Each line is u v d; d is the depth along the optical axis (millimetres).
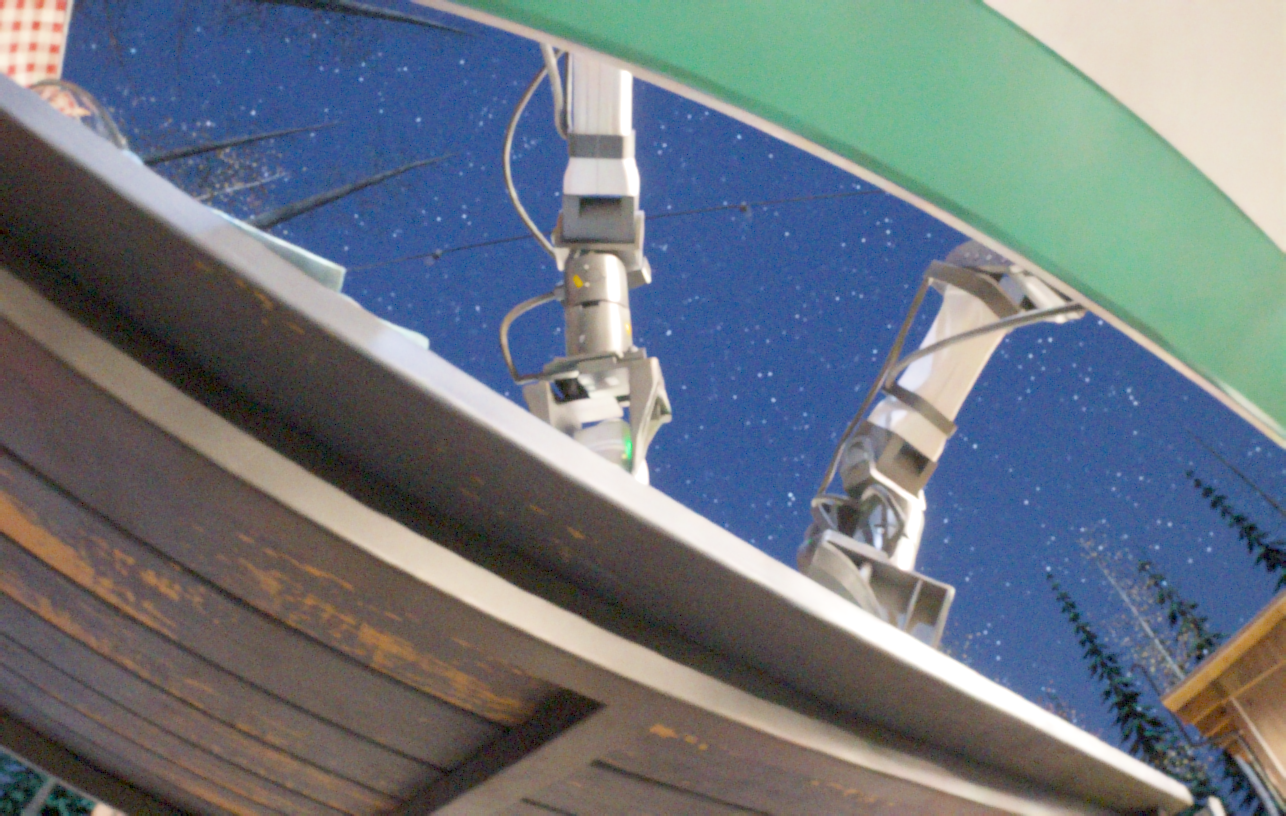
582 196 509
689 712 175
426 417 150
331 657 220
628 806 287
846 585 380
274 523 139
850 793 272
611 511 164
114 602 219
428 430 152
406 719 245
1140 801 310
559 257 511
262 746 289
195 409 134
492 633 157
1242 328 78
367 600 196
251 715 265
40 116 112
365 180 5376
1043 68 62
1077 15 78
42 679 293
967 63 63
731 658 202
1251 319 77
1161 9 75
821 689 212
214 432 134
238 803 369
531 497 163
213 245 128
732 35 63
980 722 230
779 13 62
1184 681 3247
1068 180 69
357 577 148
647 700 172
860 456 506
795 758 193
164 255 127
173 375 136
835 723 208
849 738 206
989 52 61
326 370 144
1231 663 3149
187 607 213
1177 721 3451
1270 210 91
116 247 125
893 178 73
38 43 836
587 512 165
